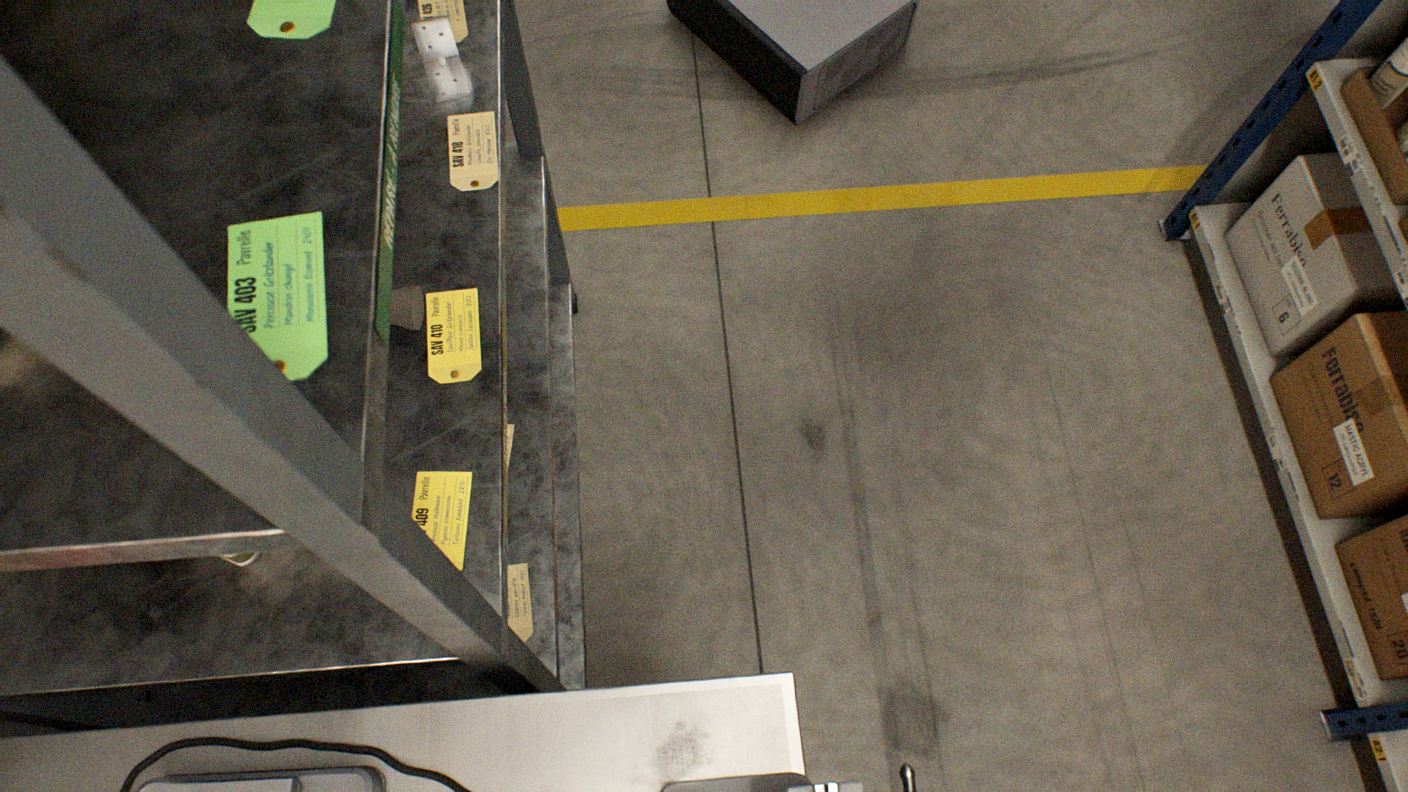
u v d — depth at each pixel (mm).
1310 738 1637
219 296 509
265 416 358
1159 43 2252
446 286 960
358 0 592
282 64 572
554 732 801
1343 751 1629
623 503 1798
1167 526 1785
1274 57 2236
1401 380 1498
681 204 2065
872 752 1625
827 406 1879
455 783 779
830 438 1852
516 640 902
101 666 811
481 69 1071
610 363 1914
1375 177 1468
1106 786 1605
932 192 2080
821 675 1675
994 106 2175
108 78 567
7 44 577
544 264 1424
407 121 1042
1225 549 1768
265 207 531
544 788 784
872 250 2022
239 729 801
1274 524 1788
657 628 1706
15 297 253
